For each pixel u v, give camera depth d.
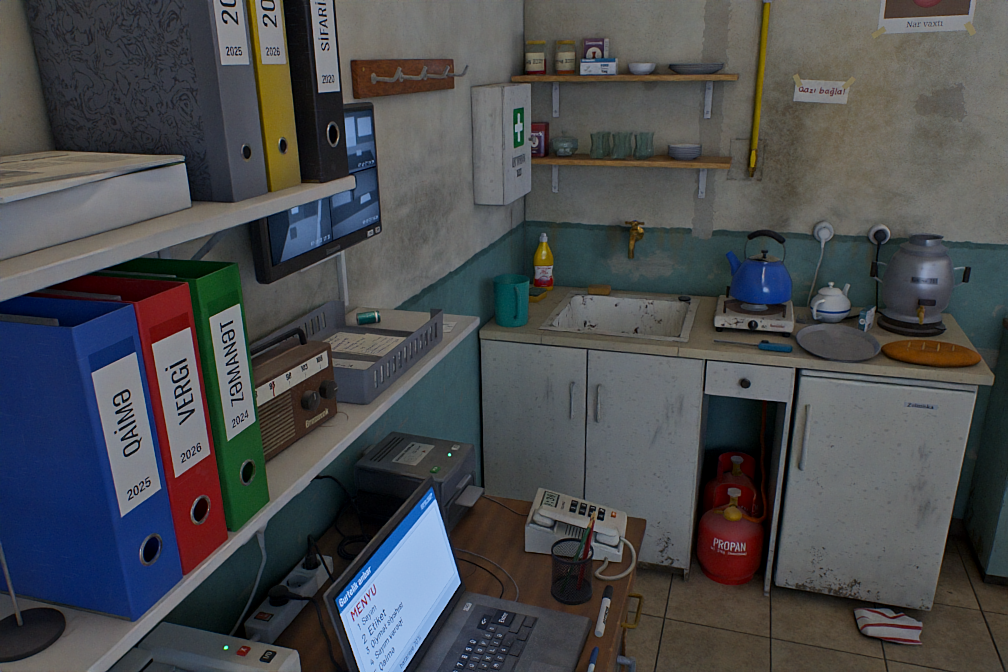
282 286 1.529
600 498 2.740
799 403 2.430
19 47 0.947
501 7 2.614
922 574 2.493
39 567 0.821
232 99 0.920
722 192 2.853
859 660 2.402
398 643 1.285
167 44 0.897
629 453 2.649
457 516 1.766
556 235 3.093
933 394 2.302
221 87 0.899
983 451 2.817
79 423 0.735
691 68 2.567
